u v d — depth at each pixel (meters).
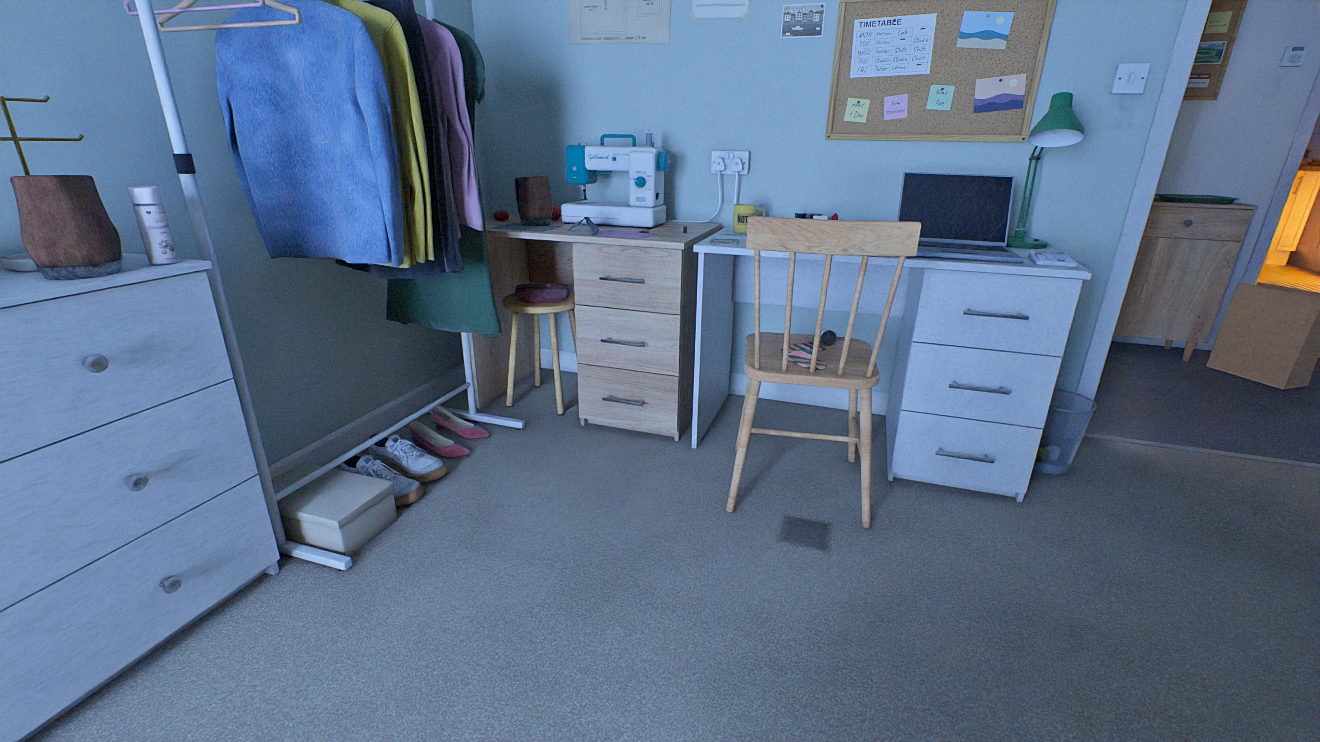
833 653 1.336
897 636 1.385
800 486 1.983
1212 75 2.997
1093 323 2.174
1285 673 1.302
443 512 1.818
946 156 2.144
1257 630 1.417
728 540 1.709
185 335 1.251
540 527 1.755
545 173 2.645
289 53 1.474
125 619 1.211
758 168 2.358
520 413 2.480
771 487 1.975
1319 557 1.674
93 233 1.091
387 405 2.317
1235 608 1.484
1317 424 2.486
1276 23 2.870
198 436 1.303
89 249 1.090
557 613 1.437
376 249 1.579
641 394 2.231
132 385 1.170
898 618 1.437
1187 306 3.070
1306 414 2.579
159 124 1.469
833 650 1.344
